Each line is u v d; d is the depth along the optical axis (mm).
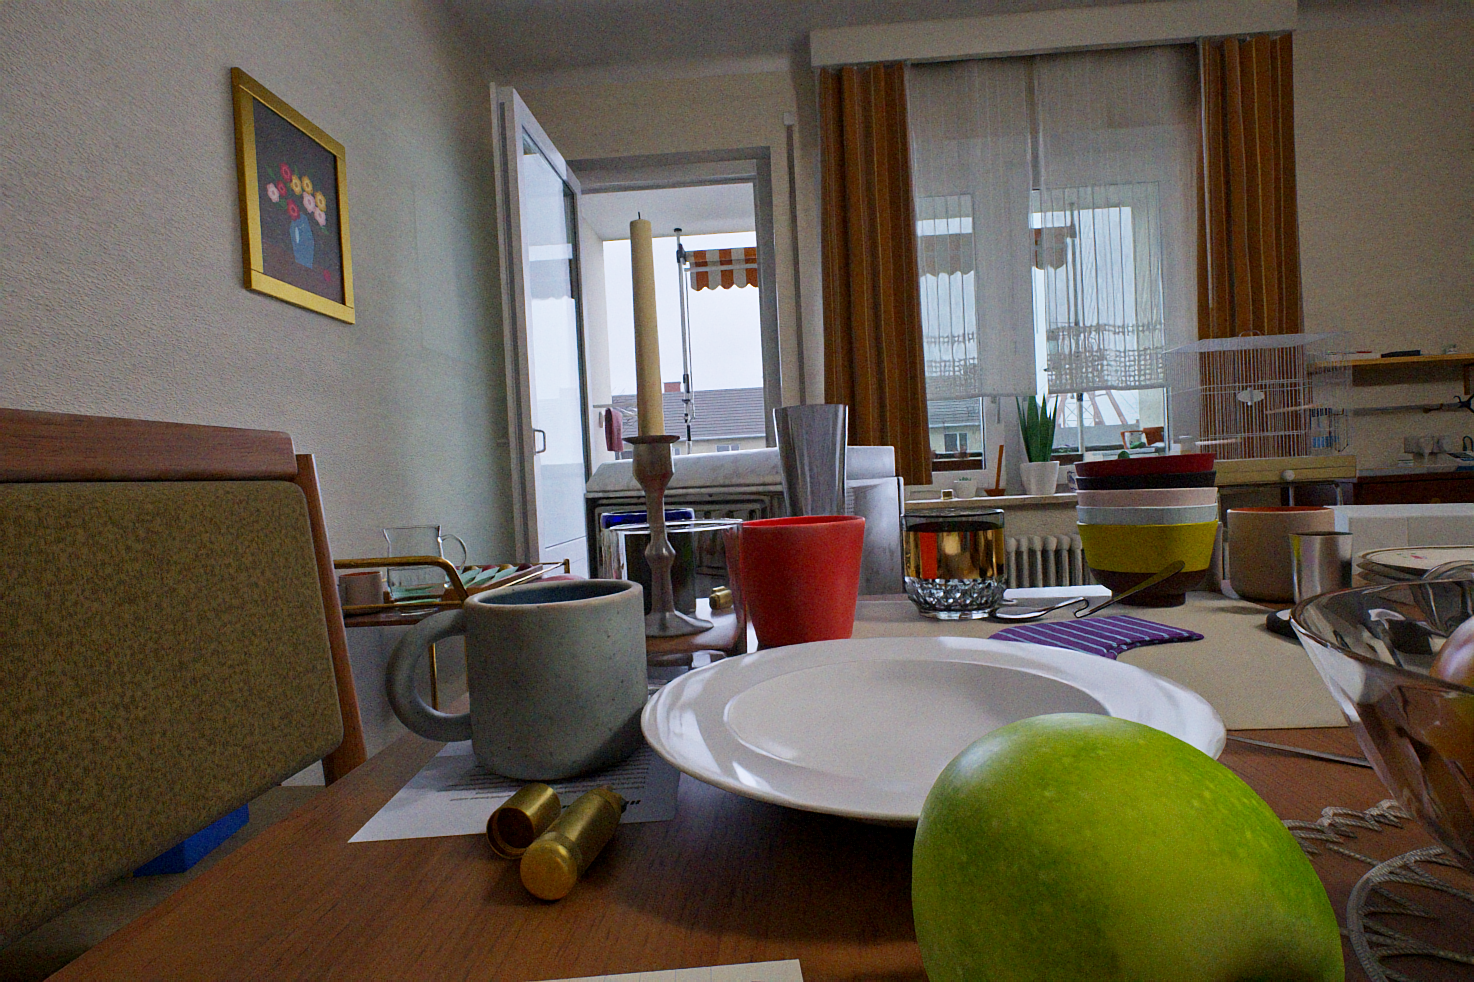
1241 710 384
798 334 2999
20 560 369
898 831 275
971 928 136
